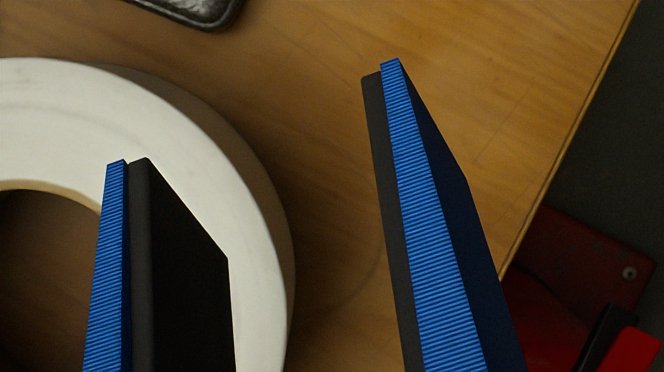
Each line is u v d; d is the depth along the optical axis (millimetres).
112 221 128
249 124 564
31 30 563
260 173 531
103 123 458
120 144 458
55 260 565
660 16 1360
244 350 460
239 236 459
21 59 459
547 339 976
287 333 466
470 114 563
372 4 563
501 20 563
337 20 563
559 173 1364
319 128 564
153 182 131
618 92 1362
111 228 127
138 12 563
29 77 458
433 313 108
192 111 489
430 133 126
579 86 563
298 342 566
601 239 1344
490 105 563
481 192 564
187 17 545
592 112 1363
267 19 563
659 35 1361
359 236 565
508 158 564
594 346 897
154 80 523
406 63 563
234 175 459
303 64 563
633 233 1365
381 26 563
